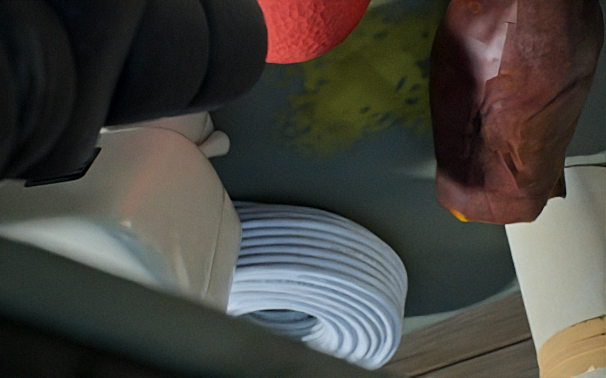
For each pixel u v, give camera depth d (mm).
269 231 345
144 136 237
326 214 369
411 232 395
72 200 208
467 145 262
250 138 335
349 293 351
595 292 293
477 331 755
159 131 241
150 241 206
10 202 216
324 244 347
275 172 355
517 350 705
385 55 289
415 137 331
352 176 356
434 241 402
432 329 805
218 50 58
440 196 312
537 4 210
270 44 209
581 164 344
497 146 255
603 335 278
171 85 54
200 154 254
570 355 284
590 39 223
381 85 303
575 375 279
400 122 323
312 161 347
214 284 246
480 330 752
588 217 320
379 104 312
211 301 241
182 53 53
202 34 55
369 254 364
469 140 259
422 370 784
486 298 453
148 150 230
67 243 200
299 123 325
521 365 692
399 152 340
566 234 319
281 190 367
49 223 201
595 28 225
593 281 297
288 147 339
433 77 258
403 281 396
